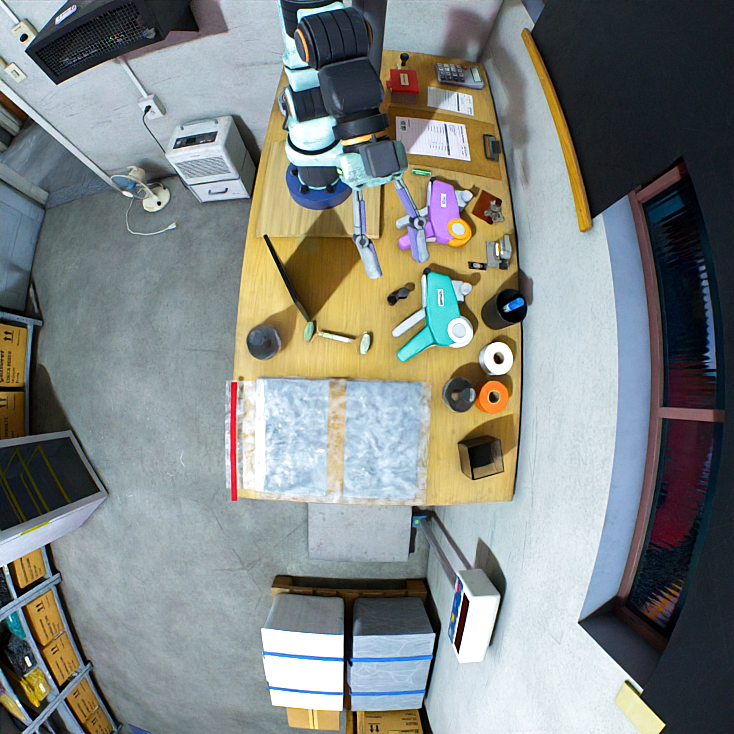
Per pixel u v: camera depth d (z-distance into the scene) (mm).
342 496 745
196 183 1394
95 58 461
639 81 257
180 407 1592
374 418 751
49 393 1560
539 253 689
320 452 746
